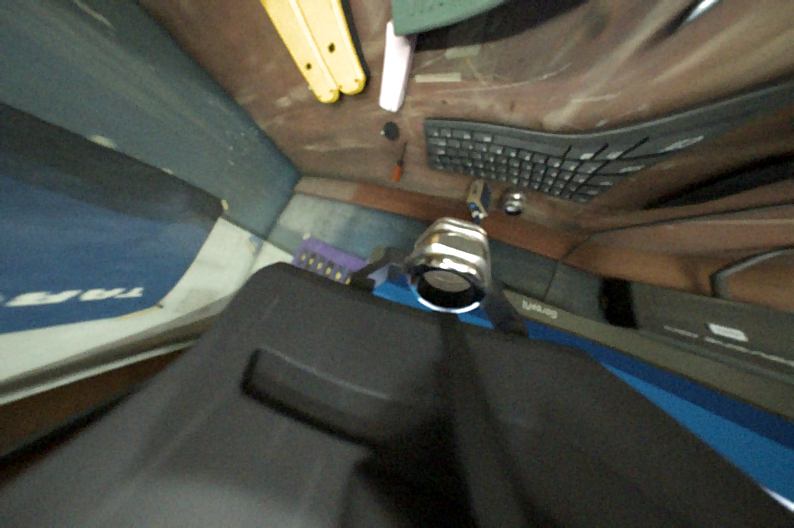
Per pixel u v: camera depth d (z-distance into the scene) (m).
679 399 0.132
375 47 0.179
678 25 0.126
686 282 0.261
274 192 0.591
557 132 0.179
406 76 0.193
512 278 0.365
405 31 0.128
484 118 0.220
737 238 0.237
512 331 0.078
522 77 0.155
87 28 0.267
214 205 0.401
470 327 0.069
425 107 0.246
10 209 0.259
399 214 0.490
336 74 0.205
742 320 0.231
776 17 0.128
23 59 0.251
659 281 0.266
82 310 0.306
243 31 0.228
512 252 0.386
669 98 0.148
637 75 0.141
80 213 0.277
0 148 0.250
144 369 0.346
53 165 0.262
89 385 0.320
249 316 0.053
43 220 0.268
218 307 0.485
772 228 0.222
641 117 0.156
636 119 0.158
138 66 0.284
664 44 0.132
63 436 0.275
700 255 0.269
